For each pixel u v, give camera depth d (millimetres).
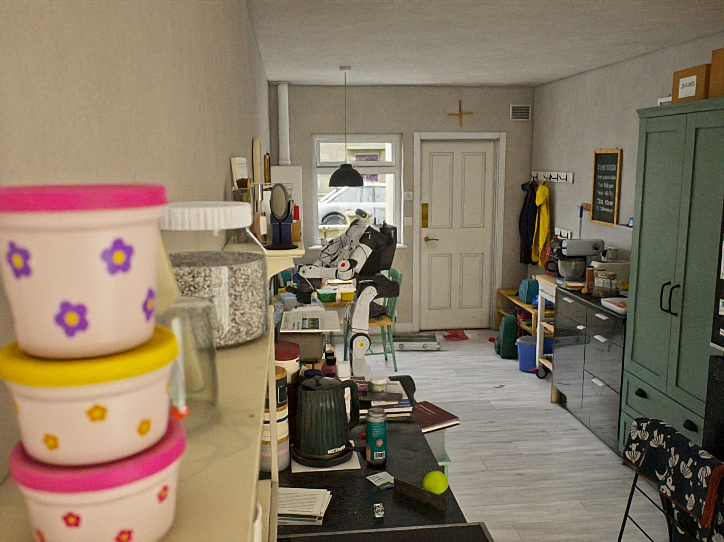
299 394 2007
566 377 4717
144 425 311
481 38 4039
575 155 5835
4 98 409
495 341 6275
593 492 3670
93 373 286
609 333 4061
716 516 2533
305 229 6747
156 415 318
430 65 5189
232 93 2143
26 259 280
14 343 319
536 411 4851
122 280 295
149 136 836
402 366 5924
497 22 3567
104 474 294
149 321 317
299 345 2216
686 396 3292
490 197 6984
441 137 6726
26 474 296
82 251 281
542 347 5508
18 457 309
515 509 3497
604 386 4144
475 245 7055
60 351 291
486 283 7140
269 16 3384
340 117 6596
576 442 4318
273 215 1717
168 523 333
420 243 6984
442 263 7054
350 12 3304
